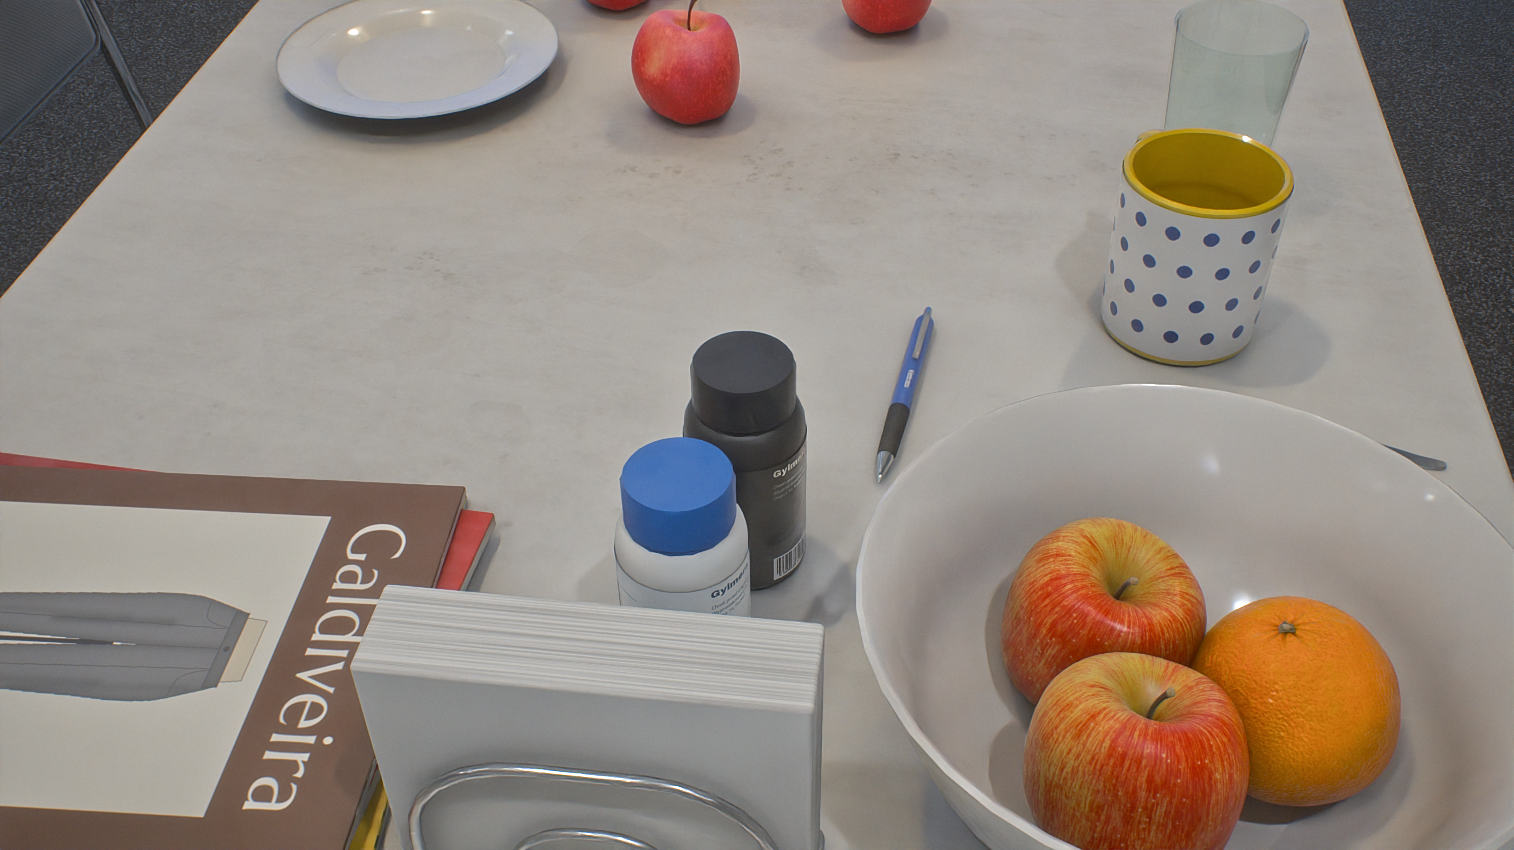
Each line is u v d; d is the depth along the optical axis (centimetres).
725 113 99.6
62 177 236.3
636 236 88.7
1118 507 63.5
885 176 93.4
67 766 58.2
